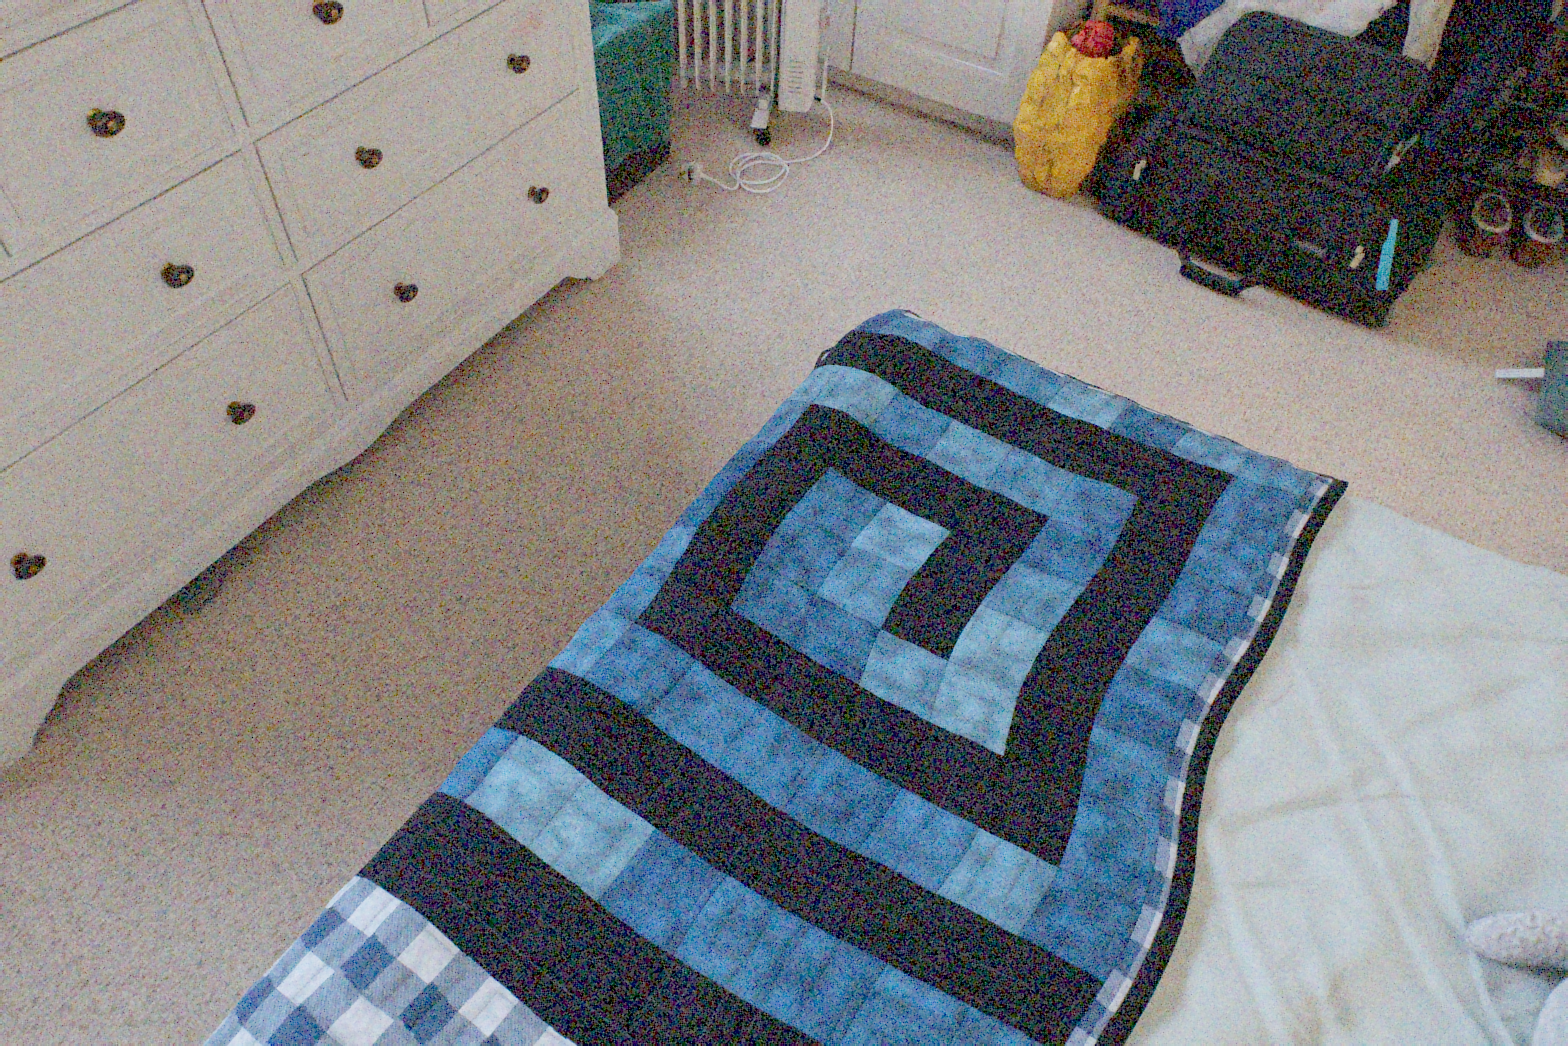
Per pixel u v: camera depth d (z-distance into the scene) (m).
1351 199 2.346
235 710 1.781
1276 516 1.347
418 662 1.849
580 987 0.973
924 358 1.496
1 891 1.589
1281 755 1.154
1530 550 2.094
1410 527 1.354
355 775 1.716
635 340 2.386
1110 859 1.066
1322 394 2.351
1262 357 2.420
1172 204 2.574
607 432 2.206
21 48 1.315
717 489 1.363
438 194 1.986
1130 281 2.577
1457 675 1.221
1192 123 2.474
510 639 1.885
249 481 1.888
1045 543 1.311
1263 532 1.336
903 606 1.248
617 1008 0.962
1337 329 2.489
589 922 1.008
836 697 1.168
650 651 1.179
